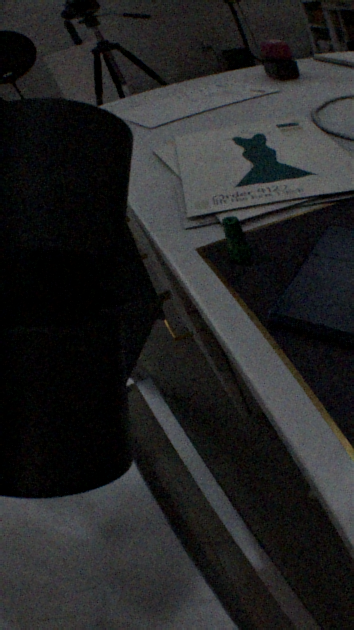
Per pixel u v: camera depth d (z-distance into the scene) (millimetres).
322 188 268
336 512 137
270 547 707
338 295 198
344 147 315
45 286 54
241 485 828
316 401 174
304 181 280
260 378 190
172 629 187
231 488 829
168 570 222
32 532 263
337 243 224
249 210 273
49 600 217
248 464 859
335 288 201
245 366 197
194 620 189
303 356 192
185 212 295
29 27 2325
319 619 549
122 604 208
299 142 328
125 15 1110
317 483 149
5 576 237
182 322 1194
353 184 263
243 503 797
